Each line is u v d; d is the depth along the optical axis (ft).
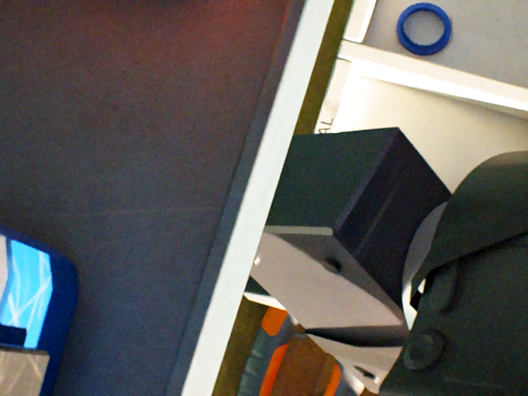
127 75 0.616
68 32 0.628
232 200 0.548
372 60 1.808
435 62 1.872
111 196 0.600
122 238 0.594
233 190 0.549
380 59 1.806
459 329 0.757
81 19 0.628
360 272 0.888
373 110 1.869
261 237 0.951
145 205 0.596
